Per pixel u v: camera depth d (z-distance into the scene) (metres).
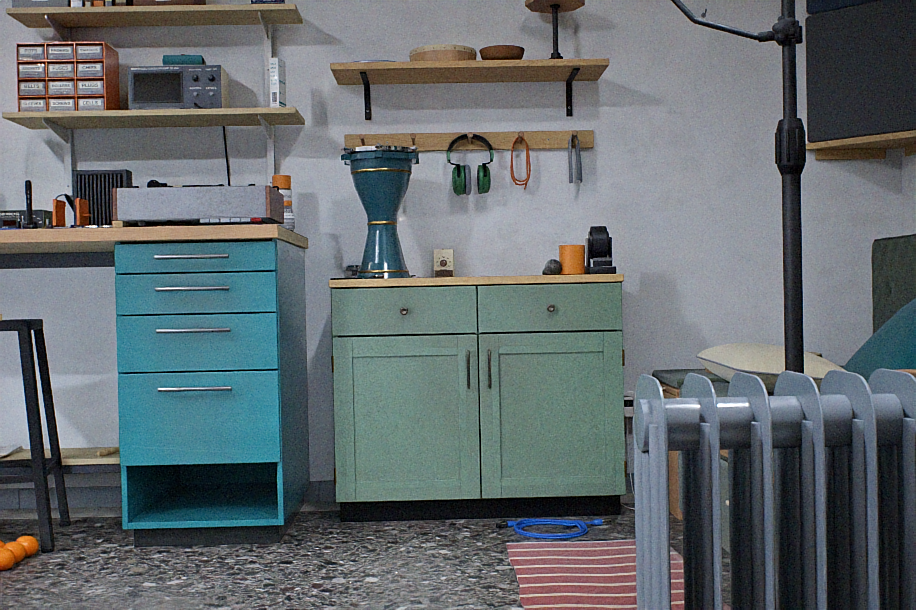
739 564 0.983
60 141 3.543
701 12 3.588
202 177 3.556
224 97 3.428
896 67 3.374
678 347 3.601
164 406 2.896
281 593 2.461
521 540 2.942
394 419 3.176
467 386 3.137
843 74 3.495
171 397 2.896
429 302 3.166
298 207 3.565
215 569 2.695
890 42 3.385
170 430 2.897
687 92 3.590
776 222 3.603
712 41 3.590
